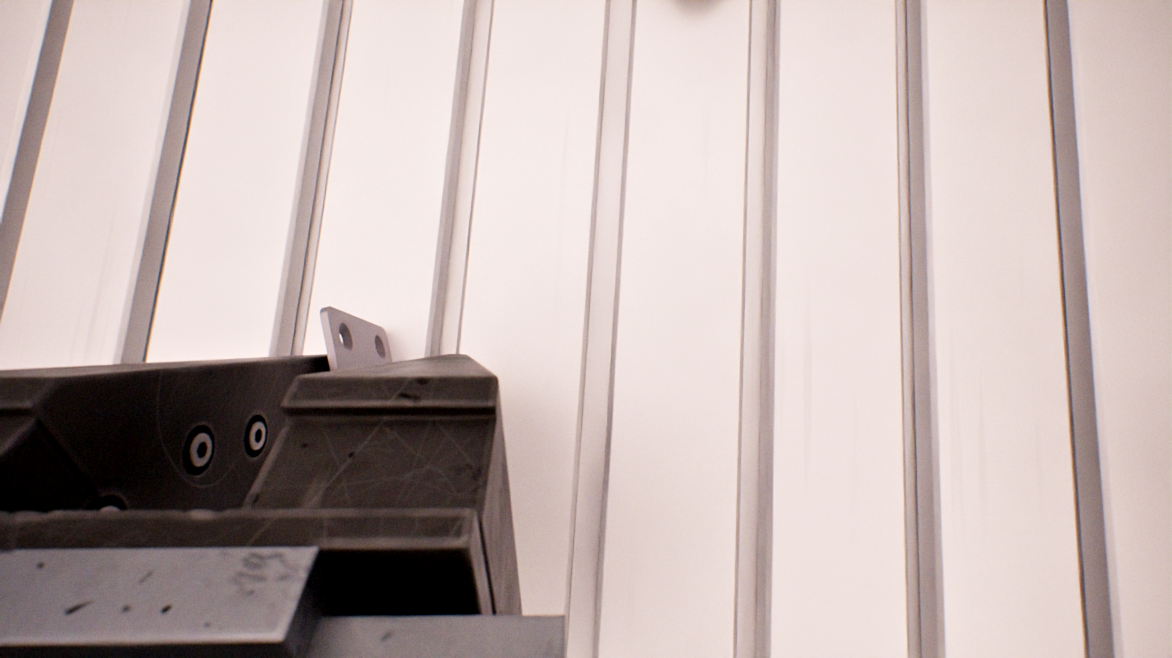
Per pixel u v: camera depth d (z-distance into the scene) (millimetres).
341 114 205
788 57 205
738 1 209
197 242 198
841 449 183
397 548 54
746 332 202
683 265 194
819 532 179
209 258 197
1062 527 178
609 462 184
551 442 185
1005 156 197
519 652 52
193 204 200
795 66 204
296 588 51
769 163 204
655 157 200
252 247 197
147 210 201
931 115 200
